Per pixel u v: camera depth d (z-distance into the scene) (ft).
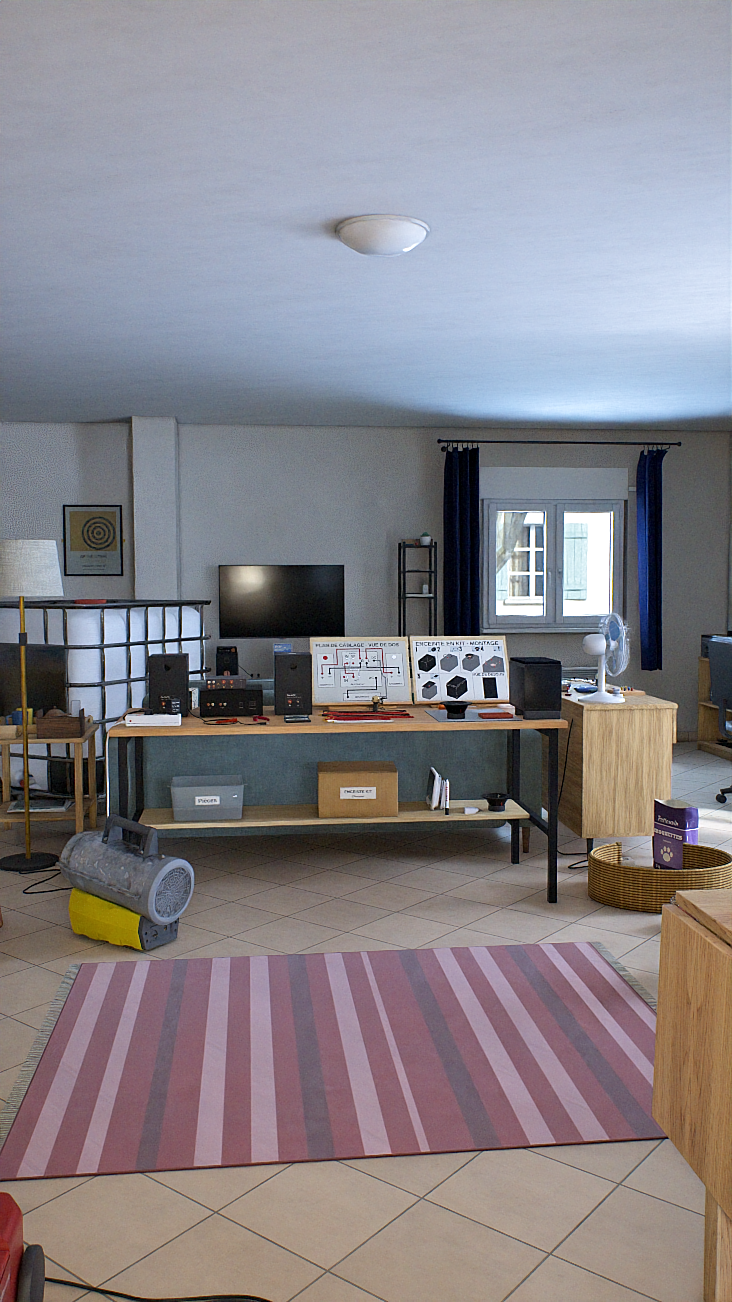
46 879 15.440
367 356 18.620
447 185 10.548
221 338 17.195
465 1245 6.941
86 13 7.317
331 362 19.124
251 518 26.867
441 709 15.335
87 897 12.845
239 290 14.350
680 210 11.280
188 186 10.551
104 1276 6.640
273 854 16.887
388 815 15.082
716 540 28.288
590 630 27.669
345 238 11.808
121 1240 7.003
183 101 8.674
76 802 17.236
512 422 26.499
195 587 26.821
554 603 27.933
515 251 12.681
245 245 12.420
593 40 7.709
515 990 11.217
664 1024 6.300
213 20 7.417
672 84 8.399
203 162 9.945
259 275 13.647
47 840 17.840
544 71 8.180
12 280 13.825
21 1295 5.963
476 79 8.309
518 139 9.448
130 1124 8.471
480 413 25.049
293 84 8.383
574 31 7.582
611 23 7.473
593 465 27.776
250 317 15.827
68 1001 10.958
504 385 21.444
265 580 26.617
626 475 27.900
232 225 11.718
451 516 26.754
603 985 11.346
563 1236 7.032
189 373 20.092
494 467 27.490
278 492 26.900
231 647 25.968
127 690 20.289
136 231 11.906
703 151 9.721
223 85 8.396
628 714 16.195
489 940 12.826
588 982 11.432
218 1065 9.502
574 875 15.630
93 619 19.575
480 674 15.857
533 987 11.298
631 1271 6.671
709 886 13.851
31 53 7.870
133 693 20.473
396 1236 7.039
